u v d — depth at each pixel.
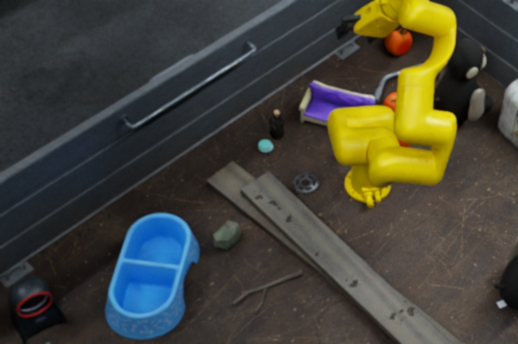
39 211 2.634
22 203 2.565
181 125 2.896
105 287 2.686
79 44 3.879
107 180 2.779
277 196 2.886
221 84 2.931
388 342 2.713
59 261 2.711
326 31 3.209
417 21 2.476
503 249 2.946
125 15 4.002
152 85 2.705
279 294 2.750
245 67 2.975
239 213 2.885
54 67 3.795
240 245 2.823
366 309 2.713
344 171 3.028
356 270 2.780
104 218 2.810
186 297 2.703
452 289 2.840
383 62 3.313
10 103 3.667
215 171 2.959
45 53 3.829
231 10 4.103
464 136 3.177
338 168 3.031
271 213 2.849
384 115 2.774
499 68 3.295
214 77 2.809
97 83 3.780
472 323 2.785
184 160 2.966
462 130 3.191
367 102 3.085
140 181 2.901
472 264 2.899
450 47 2.532
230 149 3.014
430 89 2.475
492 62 3.301
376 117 2.765
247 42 2.901
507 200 3.053
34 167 2.522
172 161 2.959
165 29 3.990
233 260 2.791
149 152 2.853
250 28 2.884
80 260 2.722
